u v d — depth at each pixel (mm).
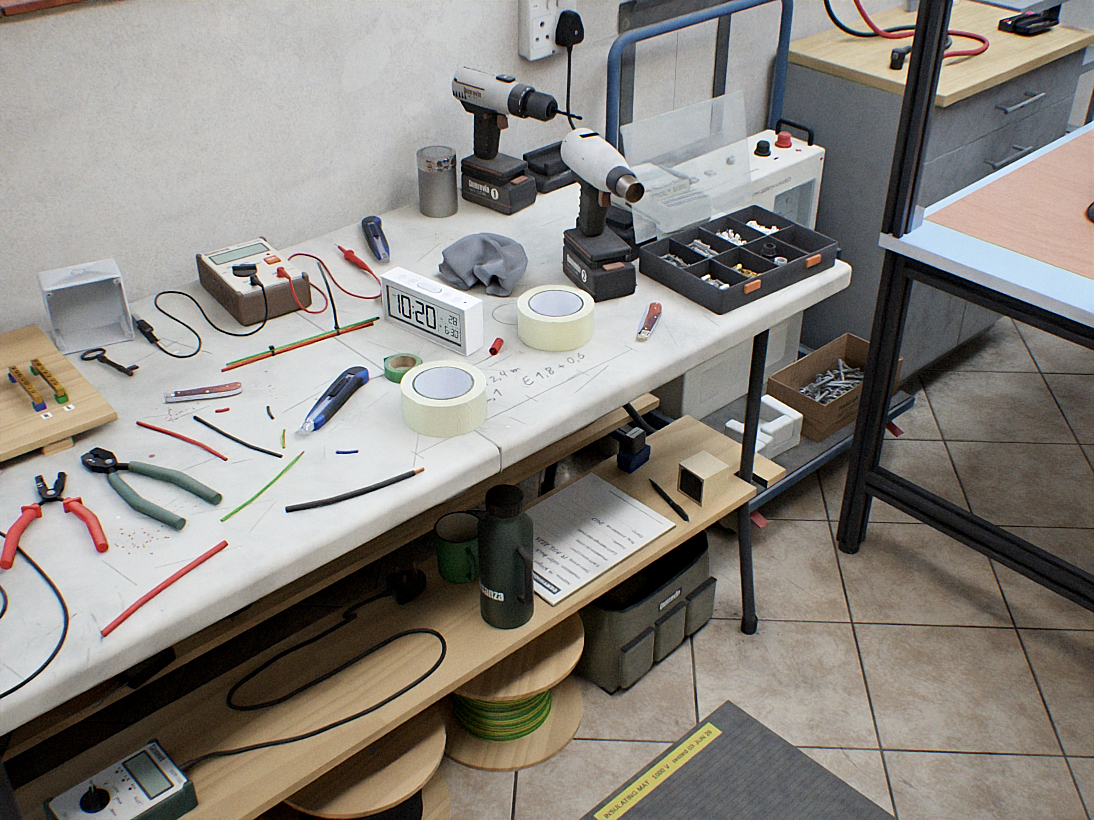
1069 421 3078
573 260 1955
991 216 2308
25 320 1876
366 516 1494
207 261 1919
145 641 1332
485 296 1947
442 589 2032
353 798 1889
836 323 3020
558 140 2500
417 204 2234
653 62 2595
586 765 2181
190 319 1886
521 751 2194
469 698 2174
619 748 2213
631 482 2274
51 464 1576
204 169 1977
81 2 1733
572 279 1977
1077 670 2373
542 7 2274
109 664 1311
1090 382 3227
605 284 1912
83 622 1337
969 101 2685
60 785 1701
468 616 1979
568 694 2306
